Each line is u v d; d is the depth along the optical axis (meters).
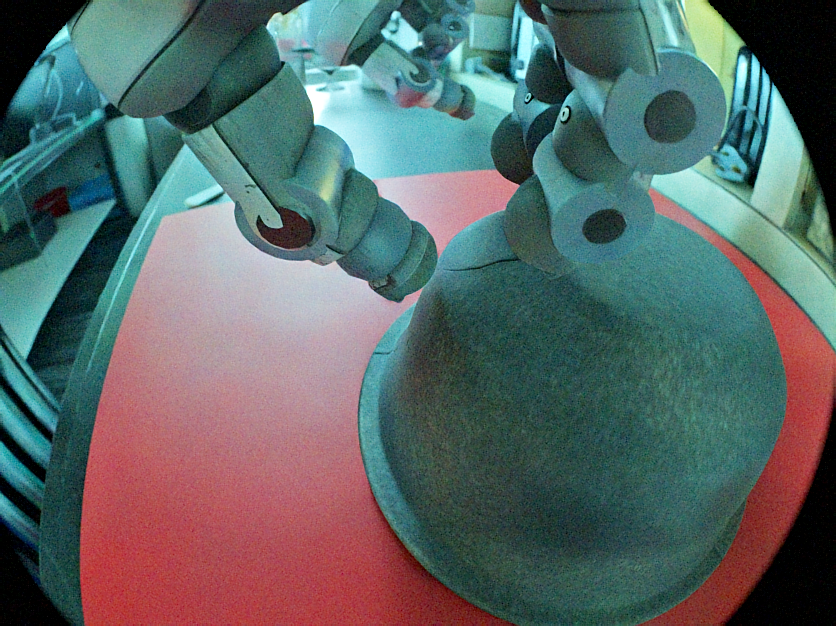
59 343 1.331
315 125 0.092
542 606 0.099
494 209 0.320
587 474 0.079
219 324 0.209
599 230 0.066
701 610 0.088
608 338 0.084
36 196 2.109
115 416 0.158
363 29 0.191
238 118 0.066
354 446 0.154
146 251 0.280
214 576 0.110
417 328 0.131
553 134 0.065
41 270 1.369
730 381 0.074
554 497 0.085
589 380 0.083
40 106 1.063
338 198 0.088
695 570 0.097
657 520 0.075
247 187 0.078
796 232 0.254
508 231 0.079
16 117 1.287
